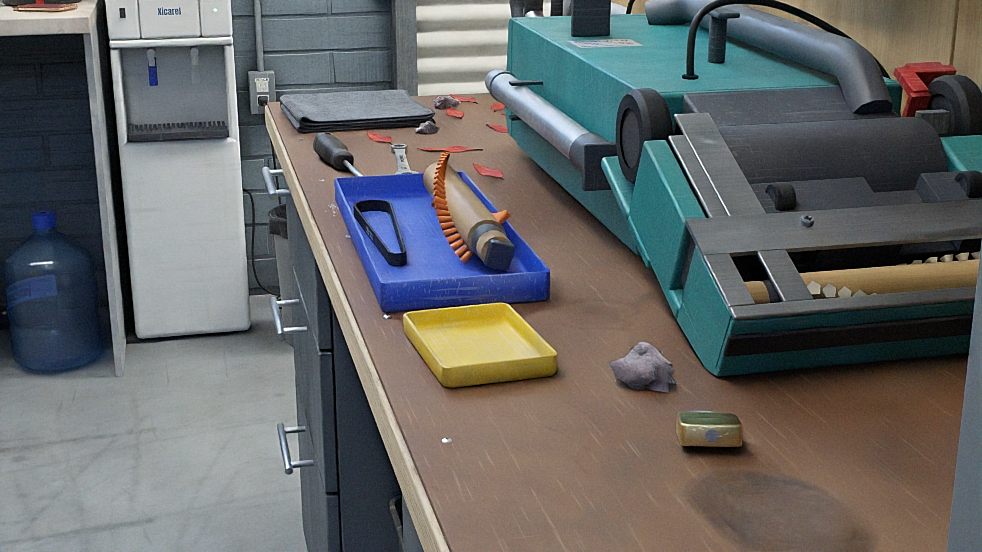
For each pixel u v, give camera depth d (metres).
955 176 1.096
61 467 2.839
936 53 1.382
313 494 2.021
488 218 1.218
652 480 0.814
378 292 1.127
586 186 1.241
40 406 3.160
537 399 0.937
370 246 1.303
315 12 3.761
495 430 0.887
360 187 1.487
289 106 1.951
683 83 1.244
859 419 0.901
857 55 1.200
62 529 2.575
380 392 0.965
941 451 0.852
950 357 1.013
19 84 3.634
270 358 3.460
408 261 1.253
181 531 2.565
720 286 0.951
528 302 1.144
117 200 3.665
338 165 1.630
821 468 0.829
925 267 1.002
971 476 0.555
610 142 1.235
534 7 2.025
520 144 1.656
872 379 0.971
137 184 3.439
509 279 1.131
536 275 1.135
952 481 0.811
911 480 0.812
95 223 3.793
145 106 3.512
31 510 2.651
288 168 1.694
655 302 1.143
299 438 2.247
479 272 1.219
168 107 3.527
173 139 3.415
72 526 2.586
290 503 2.675
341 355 1.746
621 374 0.955
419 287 1.116
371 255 1.273
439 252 1.282
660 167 1.062
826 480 0.813
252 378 3.326
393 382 0.969
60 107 3.677
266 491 2.727
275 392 3.237
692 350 1.030
